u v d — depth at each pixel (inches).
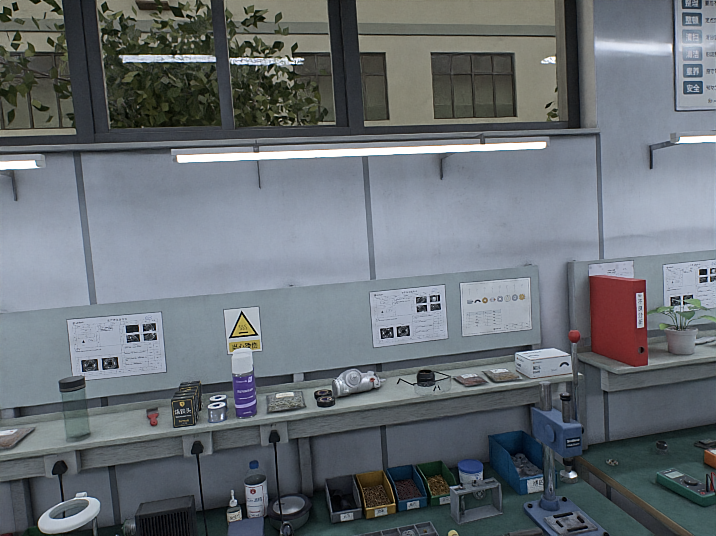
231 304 67.41
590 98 79.89
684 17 80.74
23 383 62.92
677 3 80.13
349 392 65.11
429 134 72.46
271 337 68.76
